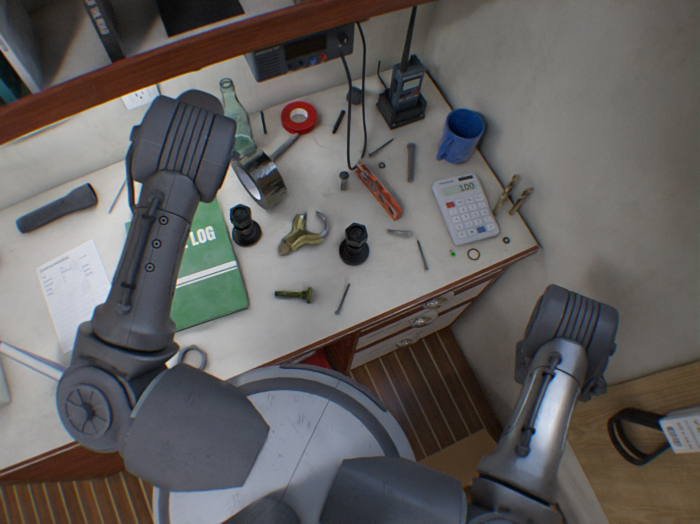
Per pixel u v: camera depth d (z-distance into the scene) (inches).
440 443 61.58
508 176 39.79
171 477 14.73
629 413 33.11
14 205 38.44
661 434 31.17
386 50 42.34
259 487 14.30
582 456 43.32
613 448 37.75
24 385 33.01
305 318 35.70
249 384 16.94
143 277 15.83
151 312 15.89
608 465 39.32
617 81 25.09
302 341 35.06
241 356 34.51
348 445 15.43
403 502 14.37
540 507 14.78
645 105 23.93
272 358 34.54
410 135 42.02
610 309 18.36
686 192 23.51
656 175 25.09
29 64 21.17
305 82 41.83
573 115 29.65
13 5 20.98
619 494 38.93
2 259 36.59
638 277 29.46
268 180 35.08
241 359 34.43
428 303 40.62
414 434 61.93
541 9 28.21
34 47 22.84
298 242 37.35
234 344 34.81
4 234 37.42
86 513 56.56
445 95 44.27
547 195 35.70
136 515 56.89
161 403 15.15
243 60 36.51
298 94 42.88
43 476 41.44
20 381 33.10
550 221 36.59
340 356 56.63
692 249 24.44
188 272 35.98
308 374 17.61
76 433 15.64
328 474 14.70
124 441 15.16
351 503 14.18
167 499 15.11
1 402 31.38
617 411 35.61
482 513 14.94
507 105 35.96
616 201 28.96
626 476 37.06
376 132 42.02
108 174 39.74
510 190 37.92
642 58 22.81
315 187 39.78
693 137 21.79
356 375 64.57
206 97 18.85
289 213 38.83
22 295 35.55
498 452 16.34
